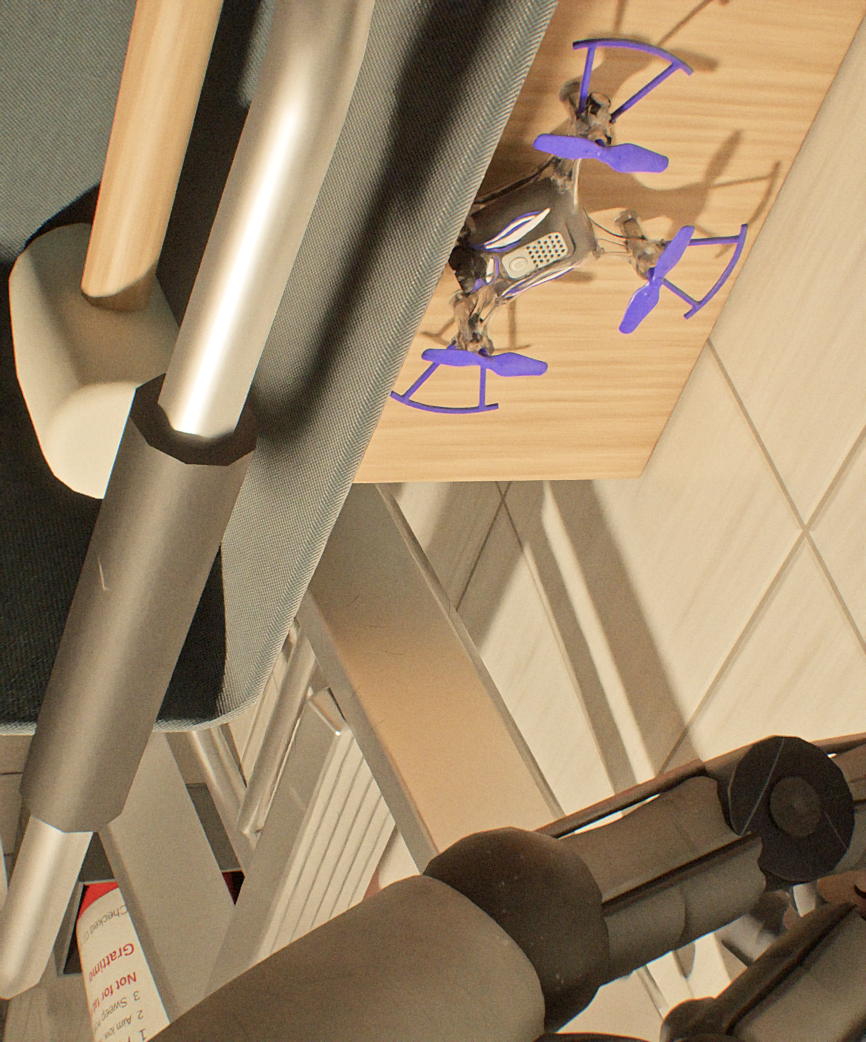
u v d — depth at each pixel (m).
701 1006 0.278
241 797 1.161
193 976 1.100
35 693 0.578
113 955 1.330
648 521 0.803
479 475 0.772
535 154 0.646
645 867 0.199
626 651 0.826
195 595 0.366
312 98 0.284
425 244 0.465
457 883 0.191
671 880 0.197
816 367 0.678
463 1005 0.178
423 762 0.770
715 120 0.656
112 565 0.355
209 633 0.611
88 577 0.364
